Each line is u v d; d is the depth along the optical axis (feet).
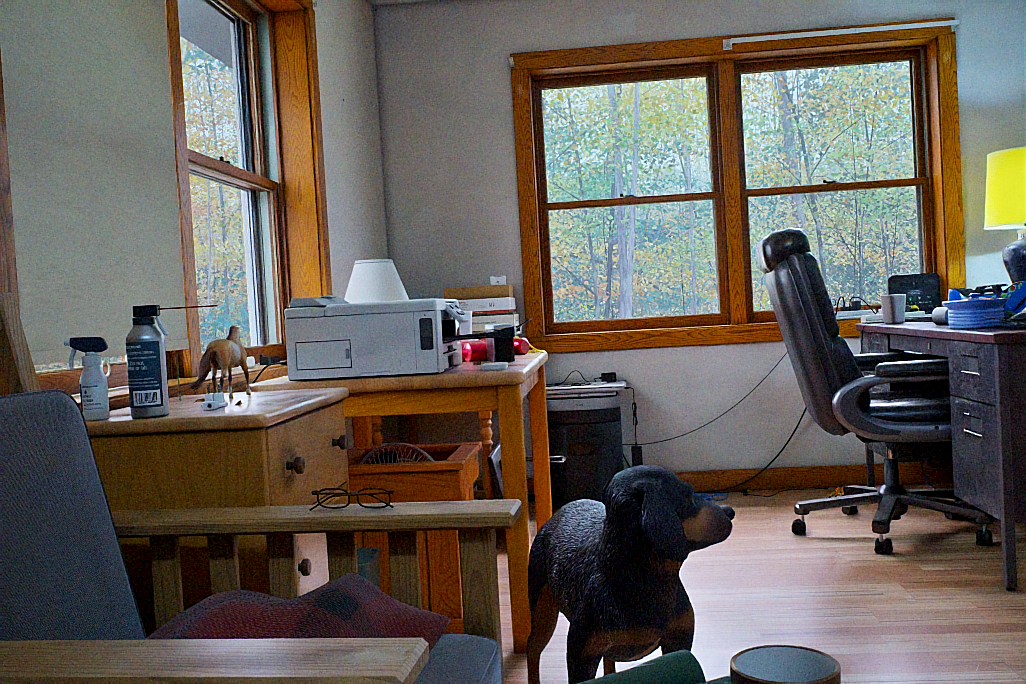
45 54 6.409
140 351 5.531
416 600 4.896
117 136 7.317
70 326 6.530
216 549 5.043
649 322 15.312
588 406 14.042
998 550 10.690
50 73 6.456
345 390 7.091
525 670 7.943
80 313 6.664
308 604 4.217
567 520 6.402
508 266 15.054
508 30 14.927
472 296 14.236
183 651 2.927
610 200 15.302
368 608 4.413
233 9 10.764
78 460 4.725
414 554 4.889
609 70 15.177
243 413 5.503
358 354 8.362
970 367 10.075
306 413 6.282
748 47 14.541
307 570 5.794
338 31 12.937
